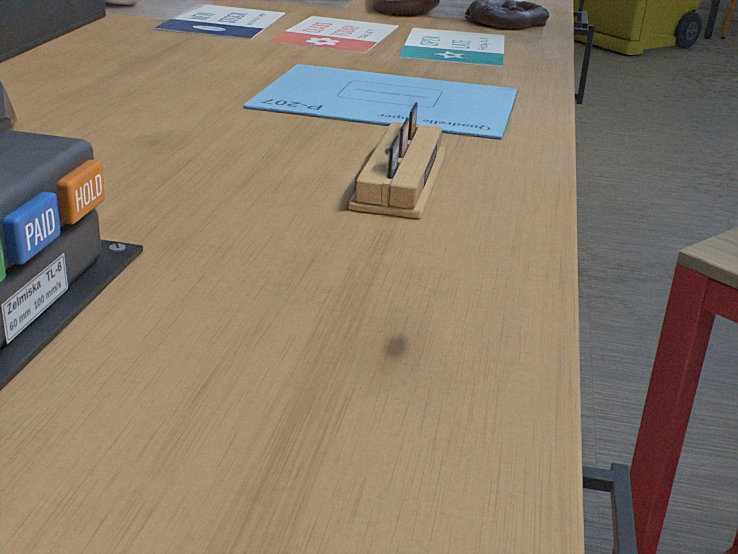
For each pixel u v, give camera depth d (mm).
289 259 470
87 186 408
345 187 566
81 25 908
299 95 732
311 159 608
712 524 1654
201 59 828
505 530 299
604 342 2214
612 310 2364
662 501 1072
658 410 1015
